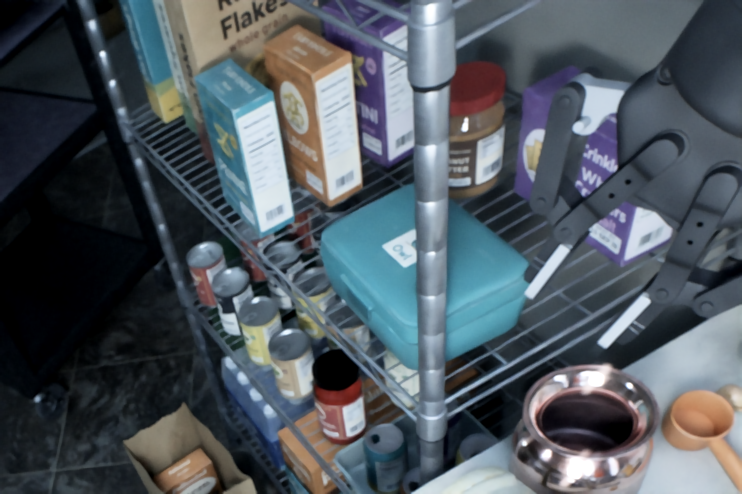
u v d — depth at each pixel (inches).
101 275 95.30
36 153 79.33
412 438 50.64
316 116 37.50
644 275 42.08
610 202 13.52
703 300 13.63
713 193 12.26
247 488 65.00
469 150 36.31
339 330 36.38
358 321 52.40
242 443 83.58
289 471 66.00
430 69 20.23
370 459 46.02
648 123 12.58
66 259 99.40
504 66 43.40
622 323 14.96
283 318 76.36
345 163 39.95
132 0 45.31
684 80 11.28
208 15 39.56
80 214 118.15
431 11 19.19
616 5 35.08
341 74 36.33
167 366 93.76
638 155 12.67
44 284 97.80
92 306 92.42
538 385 29.62
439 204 23.75
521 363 57.73
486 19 42.77
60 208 120.79
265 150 37.96
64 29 158.32
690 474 30.24
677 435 30.16
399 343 32.56
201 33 40.01
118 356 97.42
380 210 35.25
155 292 102.32
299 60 36.76
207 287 62.13
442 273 26.03
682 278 13.65
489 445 43.39
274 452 69.56
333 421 49.93
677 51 11.48
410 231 33.82
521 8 20.57
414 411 49.41
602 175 31.92
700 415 31.05
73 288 95.52
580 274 46.70
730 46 10.56
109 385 94.94
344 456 49.63
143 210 90.69
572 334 50.42
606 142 30.83
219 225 45.24
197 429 73.29
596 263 44.96
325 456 59.78
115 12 146.70
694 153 12.39
